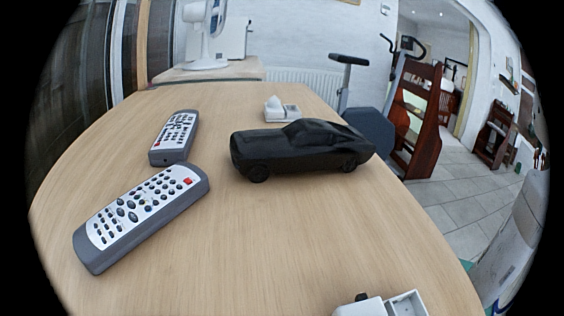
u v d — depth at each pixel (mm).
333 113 492
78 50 1150
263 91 611
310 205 230
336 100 1837
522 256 97
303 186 256
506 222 152
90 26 1180
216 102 501
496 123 2459
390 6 1480
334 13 1506
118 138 322
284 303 137
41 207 136
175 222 190
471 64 2311
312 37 1606
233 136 271
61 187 187
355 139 272
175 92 583
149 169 255
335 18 1532
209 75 762
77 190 194
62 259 103
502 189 1771
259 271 159
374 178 282
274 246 182
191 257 161
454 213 1416
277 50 1630
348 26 1580
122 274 128
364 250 182
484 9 1290
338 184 265
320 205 231
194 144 320
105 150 284
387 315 108
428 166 1748
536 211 86
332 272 162
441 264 162
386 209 231
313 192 248
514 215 135
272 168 245
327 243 188
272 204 227
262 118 426
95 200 189
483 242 1111
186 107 465
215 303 130
